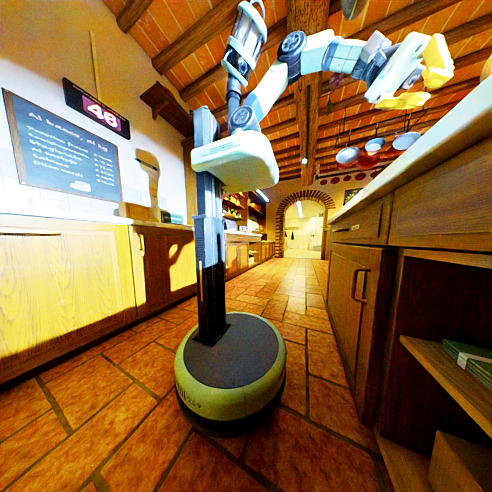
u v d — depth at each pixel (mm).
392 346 278
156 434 373
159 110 1309
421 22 1079
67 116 870
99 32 981
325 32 309
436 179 171
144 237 795
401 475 254
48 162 802
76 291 563
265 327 603
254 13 424
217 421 336
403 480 248
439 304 244
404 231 222
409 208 214
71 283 550
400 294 264
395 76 259
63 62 846
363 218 384
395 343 276
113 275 671
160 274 891
